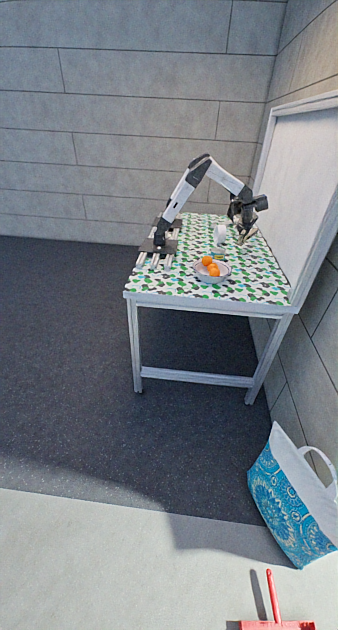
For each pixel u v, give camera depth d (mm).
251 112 2321
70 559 915
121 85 2300
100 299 2271
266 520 977
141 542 960
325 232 795
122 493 1086
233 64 2139
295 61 1595
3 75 2346
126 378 1584
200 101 2311
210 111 2348
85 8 2026
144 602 839
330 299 938
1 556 912
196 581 884
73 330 1921
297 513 805
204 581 885
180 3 1958
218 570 909
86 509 1035
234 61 2127
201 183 2738
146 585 871
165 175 2727
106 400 1451
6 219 3243
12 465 1154
